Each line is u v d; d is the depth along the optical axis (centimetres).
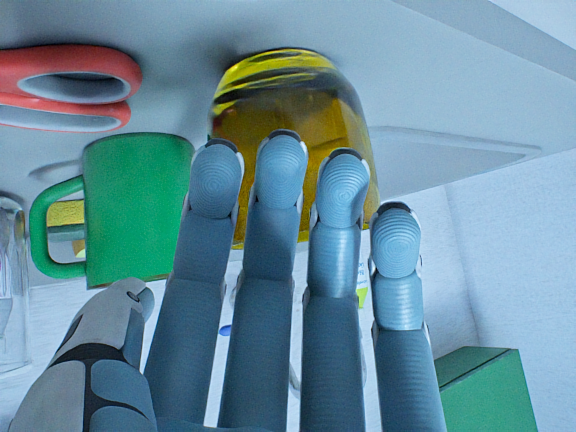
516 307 115.3
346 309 12.2
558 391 107.7
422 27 19.8
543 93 32.4
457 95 29.8
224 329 67.3
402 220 9.9
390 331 11.3
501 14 24.7
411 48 21.7
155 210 25.9
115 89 19.3
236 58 19.9
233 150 11.3
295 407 80.6
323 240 12.1
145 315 12.6
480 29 22.3
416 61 23.3
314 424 10.3
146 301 13.0
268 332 11.8
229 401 10.7
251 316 12.1
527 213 112.9
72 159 30.2
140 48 17.8
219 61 19.9
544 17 37.5
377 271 11.4
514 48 24.7
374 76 24.4
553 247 108.2
